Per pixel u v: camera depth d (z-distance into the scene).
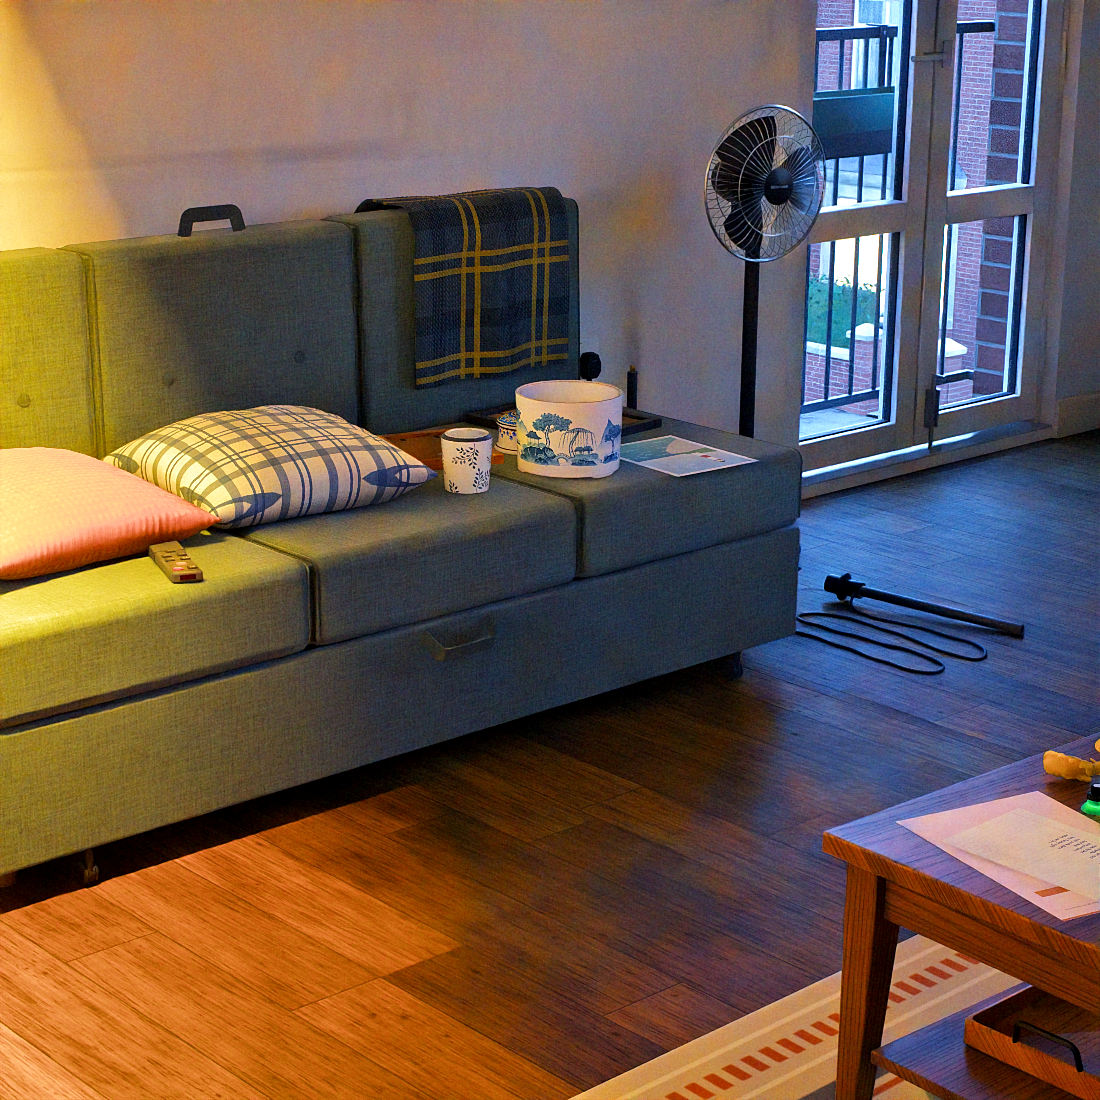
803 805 3.754
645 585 4.090
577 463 4.039
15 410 3.856
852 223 5.593
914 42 5.611
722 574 4.224
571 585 3.973
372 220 4.308
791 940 3.273
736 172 4.945
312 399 4.272
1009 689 4.308
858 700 4.241
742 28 5.135
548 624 3.946
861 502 5.604
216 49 4.220
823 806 3.751
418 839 3.604
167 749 3.455
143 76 4.129
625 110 4.947
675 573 4.137
